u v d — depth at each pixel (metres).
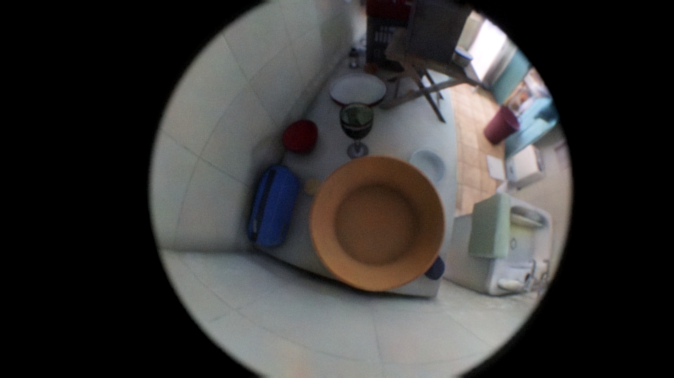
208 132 0.198
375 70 0.596
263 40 0.213
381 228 0.443
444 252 0.421
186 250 0.172
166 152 0.116
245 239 0.382
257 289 0.212
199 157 0.193
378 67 0.641
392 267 0.386
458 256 0.745
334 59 0.607
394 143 0.525
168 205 0.133
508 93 1.488
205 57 0.113
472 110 1.725
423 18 0.192
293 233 0.440
